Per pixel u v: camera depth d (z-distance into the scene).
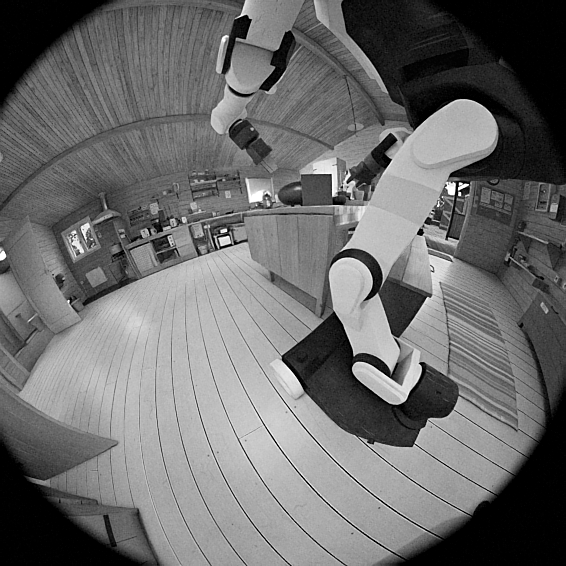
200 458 0.207
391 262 0.201
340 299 0.295
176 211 2.468
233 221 3.365
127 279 2.185
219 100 0.874
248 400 0.463
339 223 0.452
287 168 3.530
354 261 0.241
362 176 0.388
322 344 0.512
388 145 0.209
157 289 1.548
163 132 1.012
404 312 0.444
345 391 0.334
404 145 0.086
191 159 1.923
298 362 0.442
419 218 0.129
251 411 0.416
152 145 1.123
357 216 0.537
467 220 0.797
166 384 0.497
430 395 0.127
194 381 0.539
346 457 0.184
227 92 0.128
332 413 0.293
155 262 2.197
